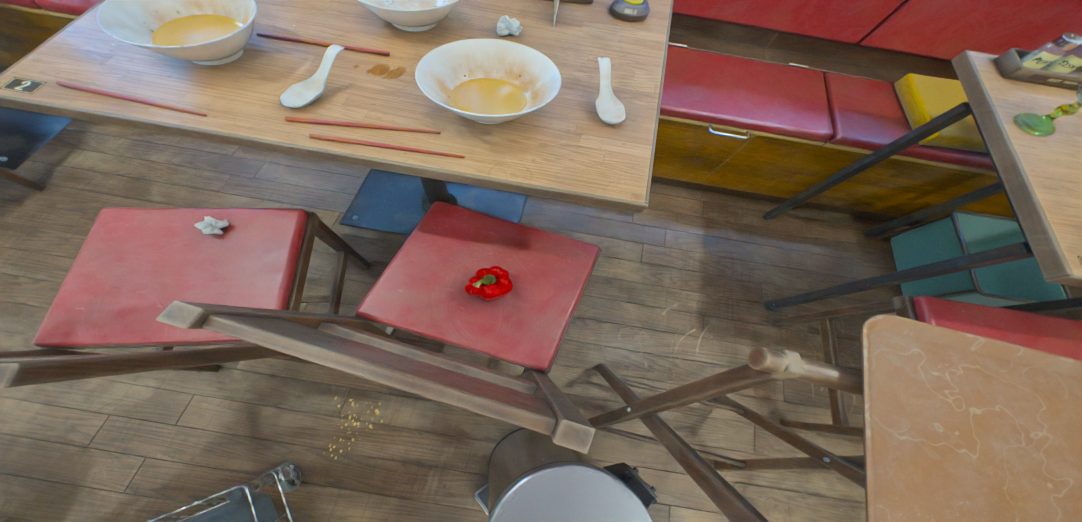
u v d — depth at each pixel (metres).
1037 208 0.592
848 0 0.973
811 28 1.058
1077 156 0.653
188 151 1.317
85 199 1.203
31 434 0.914
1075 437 0.360
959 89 1.067
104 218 0.719
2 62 1.314
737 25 1.111
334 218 1.246
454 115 0.577
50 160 1.256
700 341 1.158
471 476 0.949
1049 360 0.384
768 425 0.850
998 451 0.348
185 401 0.972
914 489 0.328
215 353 0.504
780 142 1.084
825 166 1.154
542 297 0.719
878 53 1.125
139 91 0.548
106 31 0.498
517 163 0.545
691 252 1.299
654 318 1.179
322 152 0.529
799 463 0.758
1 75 0.541
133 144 1.311
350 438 0.965
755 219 1.385
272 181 1.291
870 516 0.304
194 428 0.947
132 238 0.706
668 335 1.158
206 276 0.685
